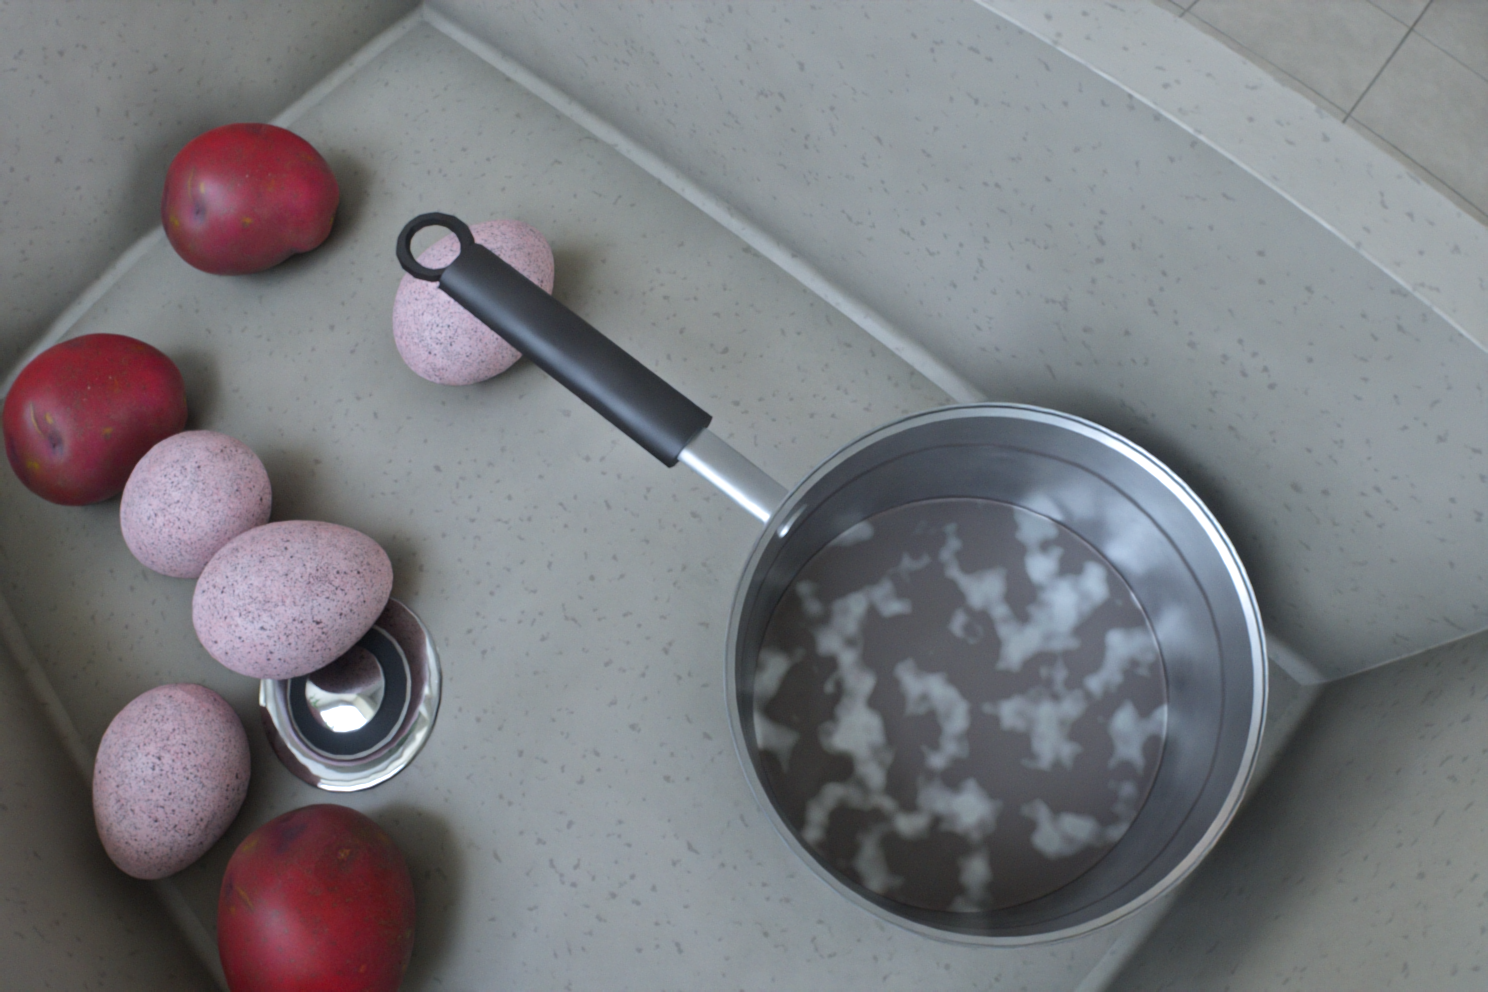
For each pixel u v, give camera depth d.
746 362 0.384
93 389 0.338
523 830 0.325
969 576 0.343
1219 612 0.273
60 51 0.335
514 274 0.301
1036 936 0.231
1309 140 0.195
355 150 0.443
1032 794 0.314
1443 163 1.261
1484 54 1.345
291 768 0.335
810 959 0.304
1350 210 0.188
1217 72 0.203
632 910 0.313
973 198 0.279
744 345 0.387
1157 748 0.316
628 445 0.375
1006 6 0.213
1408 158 1.267
